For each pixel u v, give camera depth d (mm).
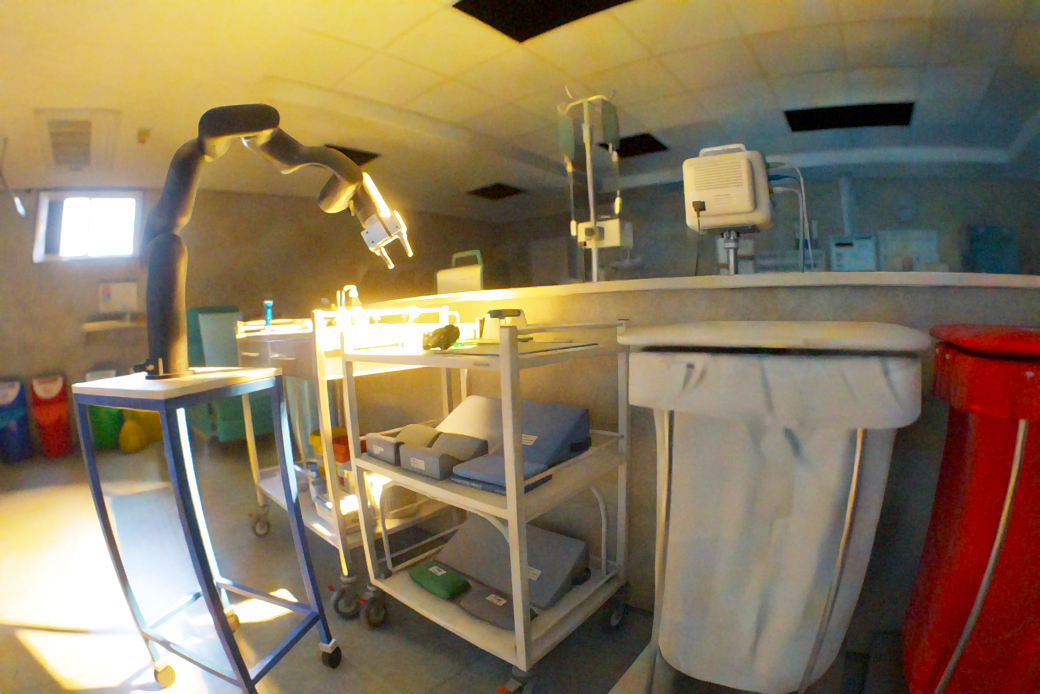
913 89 2160
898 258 1003
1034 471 352
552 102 3212
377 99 2916
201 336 3292
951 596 443
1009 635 337
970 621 378
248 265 4226
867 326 551
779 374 570
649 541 1262
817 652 535
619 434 1181
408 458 1074
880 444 533
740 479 642
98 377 2774
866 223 4070
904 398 473
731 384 612
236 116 782
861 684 749
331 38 2021
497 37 2258
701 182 1273
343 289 5185
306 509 1504
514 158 4180
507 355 811
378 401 2041
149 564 1324
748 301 1043
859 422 502
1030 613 324
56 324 2599
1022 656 315
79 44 1079
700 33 2130
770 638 616
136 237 3274
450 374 1592
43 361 2495
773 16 1823
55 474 2028
